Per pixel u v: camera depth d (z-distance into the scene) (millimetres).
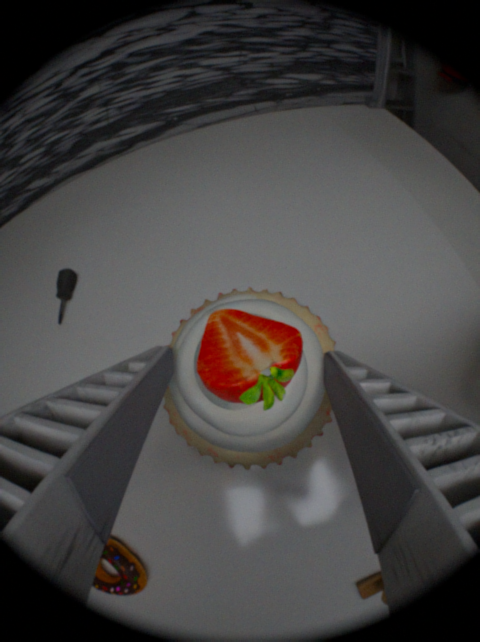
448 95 857
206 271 431
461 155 1033
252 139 576
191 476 315
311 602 224
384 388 71
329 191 482
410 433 53
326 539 265
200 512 295
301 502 290
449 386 322
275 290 407
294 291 403
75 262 475
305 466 309
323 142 554
